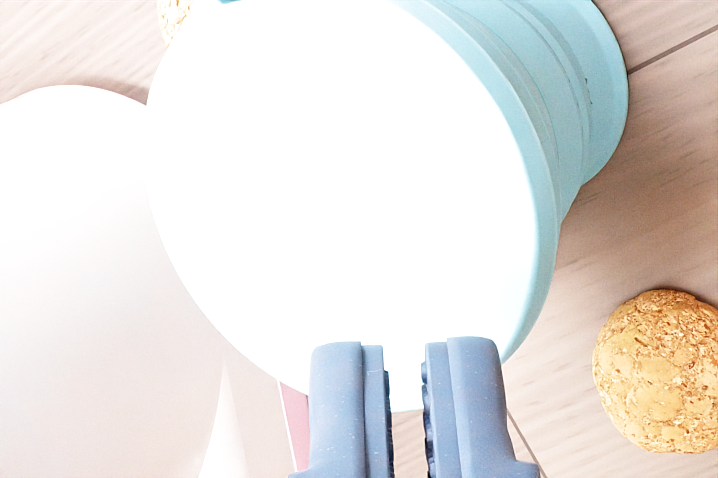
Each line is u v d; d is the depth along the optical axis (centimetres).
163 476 39.8
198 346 40.1
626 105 36.7
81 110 42.4
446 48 29.4
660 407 37.6
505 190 29.9
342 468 23.4
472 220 30.5
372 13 29.9
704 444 38.1
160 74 33.0
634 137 37.3
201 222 33.9
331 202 32.1
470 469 23.2
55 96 43.2
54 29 45.0
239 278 33.9
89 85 45.1
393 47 29.9
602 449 41.0
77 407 36.7
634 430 38.5
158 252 39.8
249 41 31.5
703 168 36.7
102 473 37.4
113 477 37.8
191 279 34.6
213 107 32.6
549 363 40.8
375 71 30.3
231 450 41.5
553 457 41.8
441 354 26.0
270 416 42.7
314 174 32.0
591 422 40.8
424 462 44.1
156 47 43.4
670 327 37.3
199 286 34.6
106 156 40.8
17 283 36.7
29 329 36.3
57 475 36.1
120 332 38.1
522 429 42.0
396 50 29.9
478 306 31.1
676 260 37.9
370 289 32.4
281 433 43.1
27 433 35.5
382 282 32.2
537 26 33.9
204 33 32.0
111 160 40.8
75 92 43.3
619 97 36.5
